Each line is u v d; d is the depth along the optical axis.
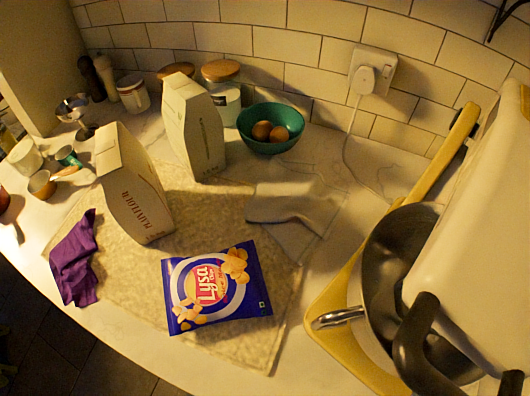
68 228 0.471
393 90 0.482
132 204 0.360
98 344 1.111
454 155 0.298
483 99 0.397
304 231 0.459
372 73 0.423
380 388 0.289
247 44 0.526
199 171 0.503
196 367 0.340
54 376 0.980
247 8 0.456
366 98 0.524
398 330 0.122
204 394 0.317
